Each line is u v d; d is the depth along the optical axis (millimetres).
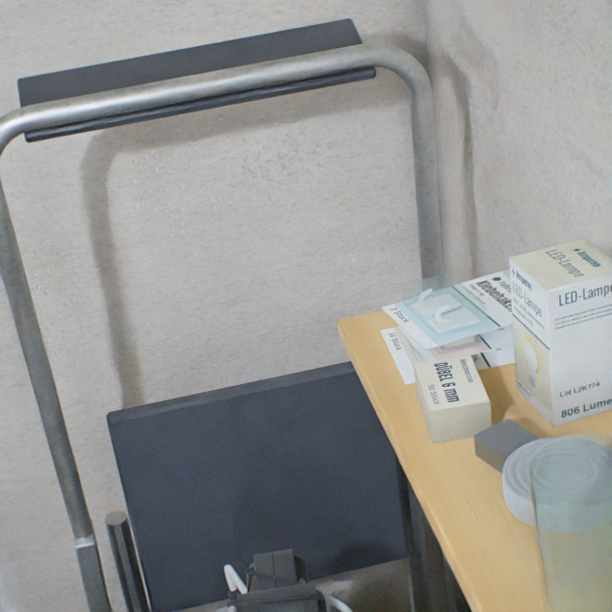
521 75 1150
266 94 1177
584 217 1066
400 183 1522
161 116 1168
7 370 1533
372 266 1564
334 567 1483
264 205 1502
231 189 1485
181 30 1393
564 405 963
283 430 1385
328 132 1477
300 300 1566
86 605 1706
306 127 1469
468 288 1117
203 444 1374
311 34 1231
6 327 1508
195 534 1425
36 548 1652
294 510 1436
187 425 1359
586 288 924
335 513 1449
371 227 1541
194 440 1369
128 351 1552
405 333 1103
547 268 944
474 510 895
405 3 1427
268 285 1549
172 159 1456
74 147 1428
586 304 930
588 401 968
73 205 1457
